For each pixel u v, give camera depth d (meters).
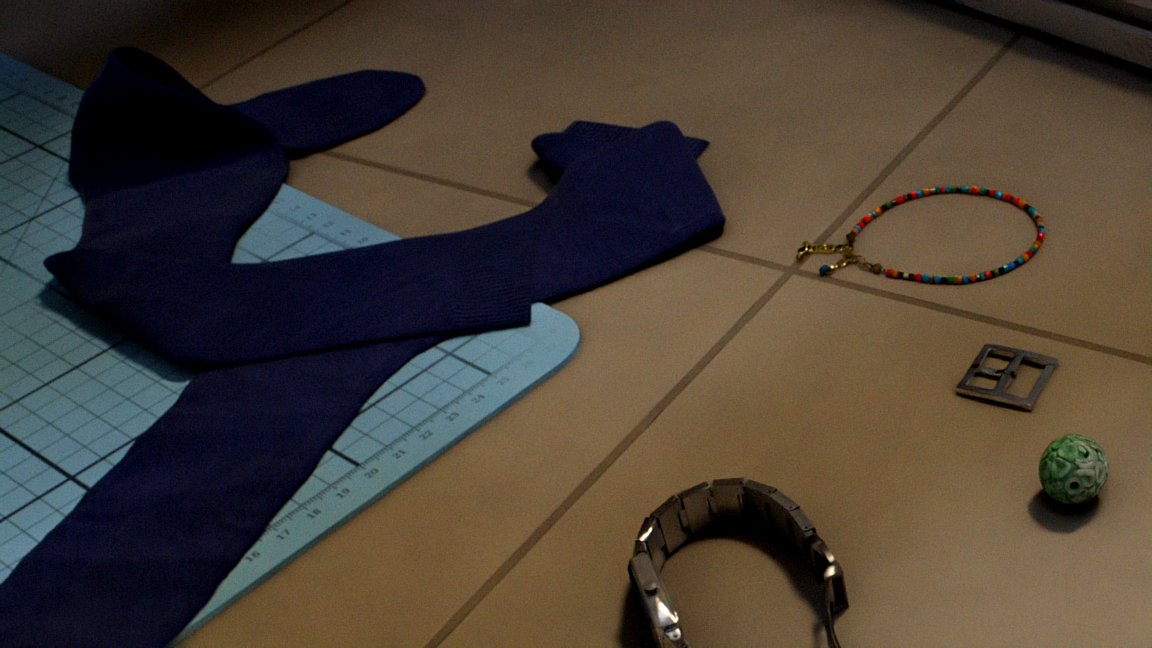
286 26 0.605
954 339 0.438
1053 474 0.372
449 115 0.547
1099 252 0.469
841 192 0.499
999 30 0.583
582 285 0.460
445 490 0.396
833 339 0.440
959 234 0.479
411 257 0.466
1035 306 0.449
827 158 0.516
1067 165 0.508
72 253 0.452
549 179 0.511
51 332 0.451
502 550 0.379
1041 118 0.532
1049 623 0.355
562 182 0.491
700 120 0.538
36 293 0.466
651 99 0.551
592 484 0.396
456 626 0.360
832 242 0.477
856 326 0.444
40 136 0.540
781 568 0.371
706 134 0.531
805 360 0.433
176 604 0.362
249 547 0.380
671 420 0.415
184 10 0.619
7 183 0.516
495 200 0.502
